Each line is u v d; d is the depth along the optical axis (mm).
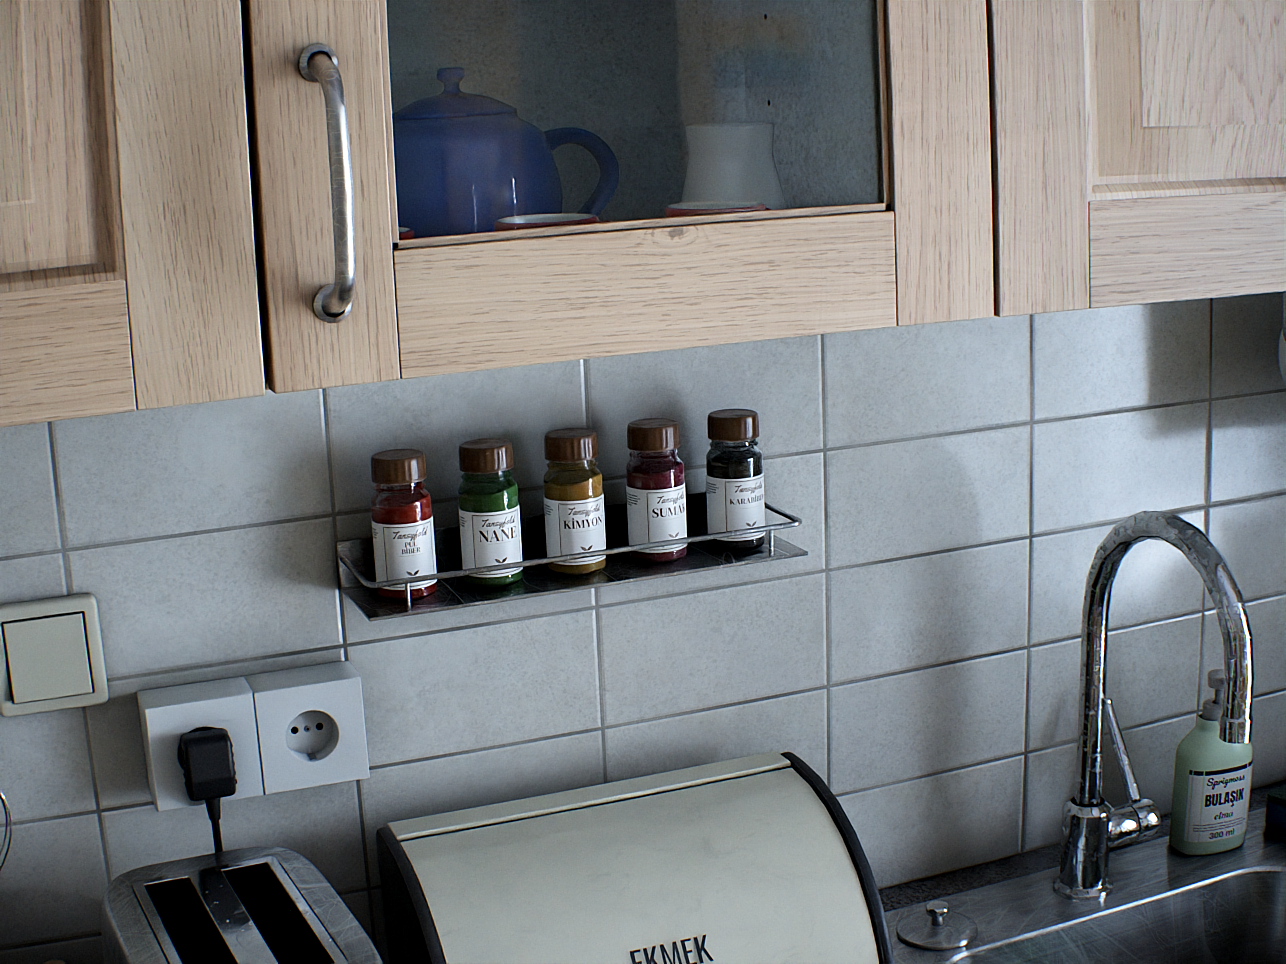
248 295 959
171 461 1292
